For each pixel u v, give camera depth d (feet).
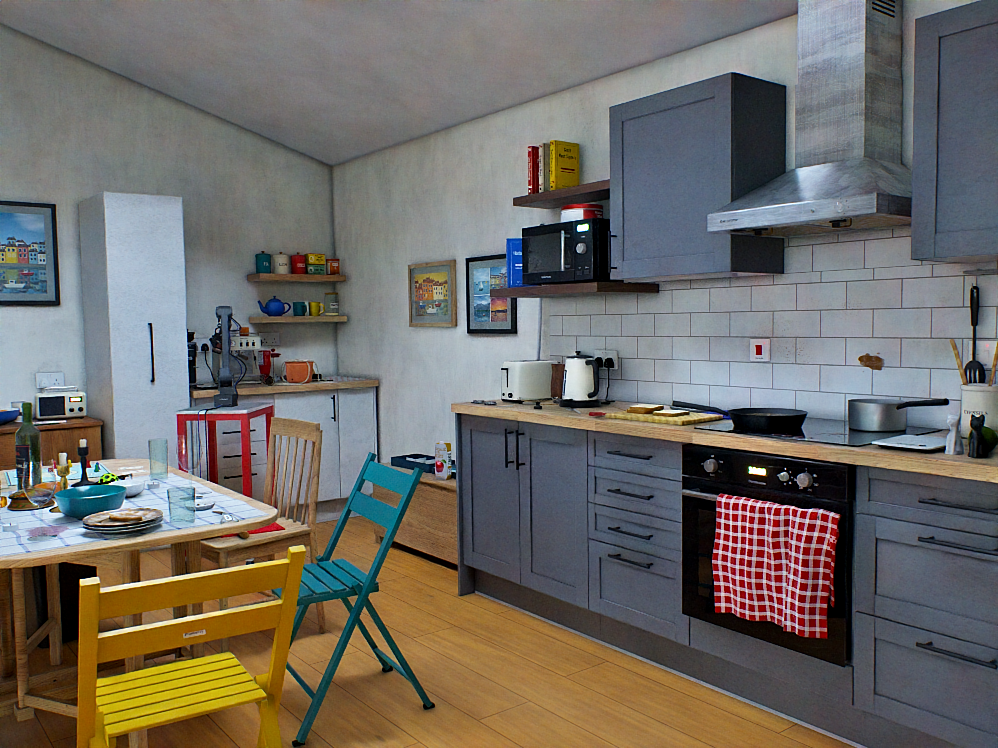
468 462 12.972
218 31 14.169
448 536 14.524
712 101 10.132
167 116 17.643
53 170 16.397
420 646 11.195
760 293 10.945
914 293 9.397
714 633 9.457
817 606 8.045
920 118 8.211
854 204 8.235
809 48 9.411
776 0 10.192
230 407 14.937
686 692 9.701
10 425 15.297
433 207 16.735
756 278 10.980
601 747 8.481
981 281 8.846
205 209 18.203
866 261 9.810
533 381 12.888
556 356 14.079
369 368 19.051
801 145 9.530
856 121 9.013
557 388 12.697
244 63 15.223
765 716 9.090
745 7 10.459
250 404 15.447
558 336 14.015
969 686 7.355
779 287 10.722
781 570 8.378
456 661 10.683
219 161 18.342
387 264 18.212
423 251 17.094
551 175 13.006
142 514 7.793
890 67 9.244
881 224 9.195
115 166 17.073
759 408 9.997
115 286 15.373
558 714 9.205
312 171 19.663
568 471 11.247
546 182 13.220
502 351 15.255
